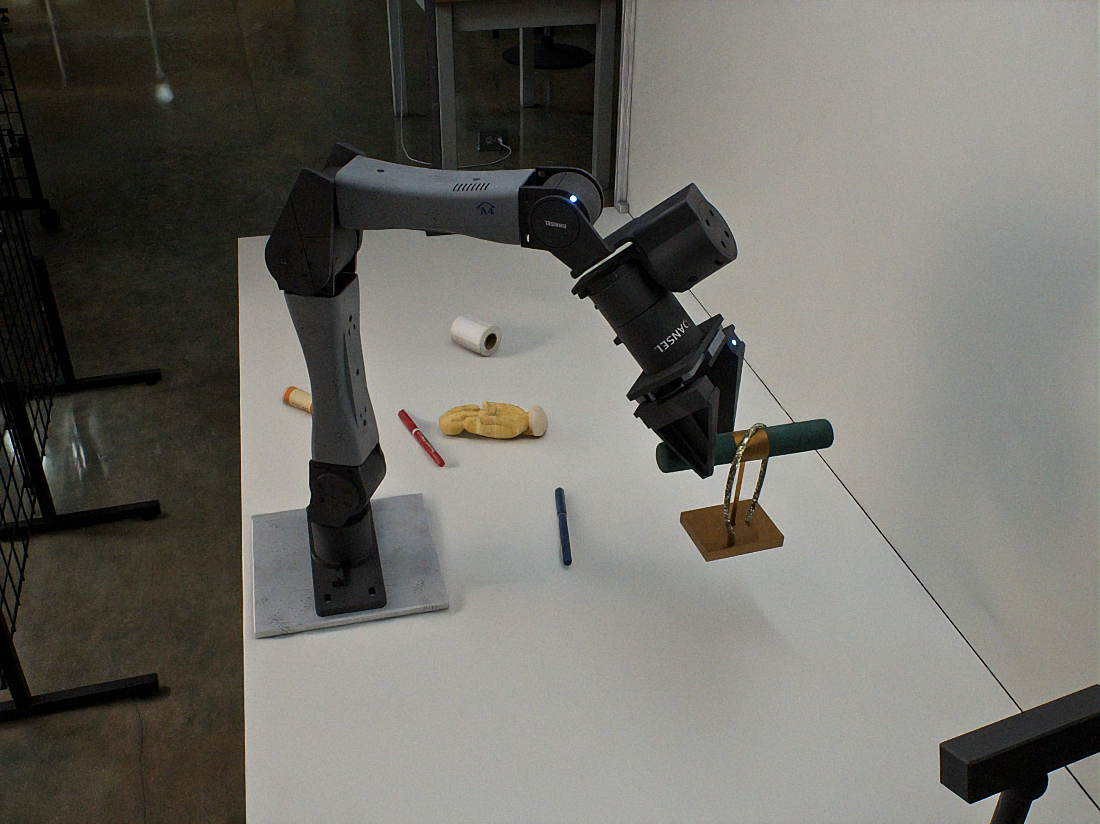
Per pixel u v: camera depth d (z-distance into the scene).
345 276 1.083
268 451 1.442
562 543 1.271
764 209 1.528
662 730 1.054
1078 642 0.984
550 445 1.462
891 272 1.220
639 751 1.032
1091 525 0.949
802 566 1.260
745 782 1.004
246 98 5.271
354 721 1.059
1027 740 0.638
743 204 1.597
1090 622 0.965
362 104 5.213
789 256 1.468
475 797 0.986
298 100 5.254
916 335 1.185
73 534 2.481
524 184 0.986
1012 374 1.031
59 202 4.139
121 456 2.742
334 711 1.069
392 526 1.295
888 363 1.250
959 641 1.160
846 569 1.256
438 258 1.957
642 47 1.949
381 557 1.248
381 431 1.485
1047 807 0.985
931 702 1.088
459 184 0.957
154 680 2.062
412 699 1.083
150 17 6.623
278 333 1.714
